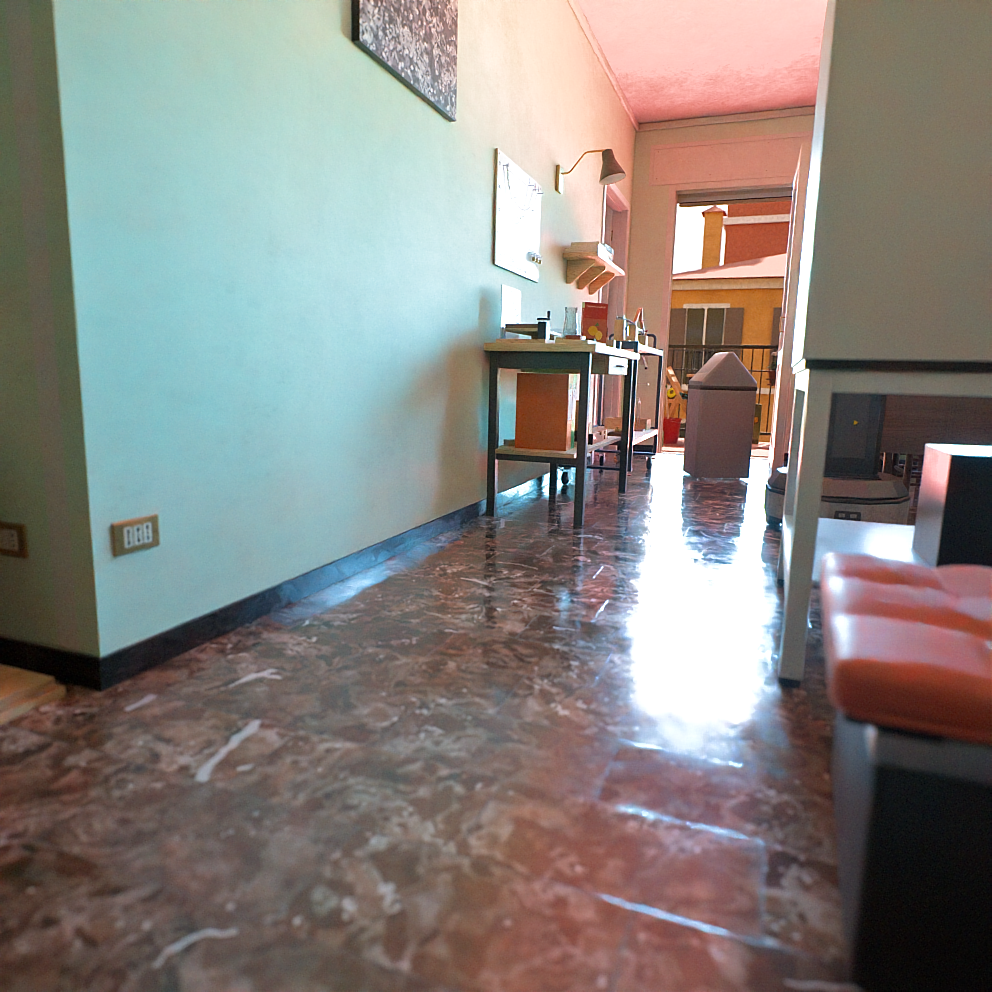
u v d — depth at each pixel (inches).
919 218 51.29
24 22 49.55
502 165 126.04
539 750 48.98
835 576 37.49
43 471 55.50
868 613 31.31
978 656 26.57
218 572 67.95
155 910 33.69
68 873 36.00
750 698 57.84
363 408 90.09
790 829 41.00
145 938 32.02
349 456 87.94
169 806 41.70
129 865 36.68
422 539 108.23
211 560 66.94
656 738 51.02
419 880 36.12
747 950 32.19
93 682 56.30
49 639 58.16
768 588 88.87
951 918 26.00
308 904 34.31
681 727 52.72
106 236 53.67
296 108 73.09
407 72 91.18
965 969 26.06
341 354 84.46
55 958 30.82
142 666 59.68
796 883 36.58
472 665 63.04
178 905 34.04
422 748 48.86
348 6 80.06
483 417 128.93
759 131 223.20
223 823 40.26
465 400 120.55
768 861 38.21
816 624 76.02
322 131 77.48
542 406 127.39
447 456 115.50
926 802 25.78
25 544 57.29
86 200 51.89
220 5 62.36
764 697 58.09
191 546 64.40
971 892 25.61
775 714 55.16
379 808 42.01
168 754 47.30
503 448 128.91
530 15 134.59
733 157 226.70
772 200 283.76
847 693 25.98
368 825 40.41
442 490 114.76
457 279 113.50
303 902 34.43
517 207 134.94
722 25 168.60
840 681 26.18
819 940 32.88
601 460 206.93
